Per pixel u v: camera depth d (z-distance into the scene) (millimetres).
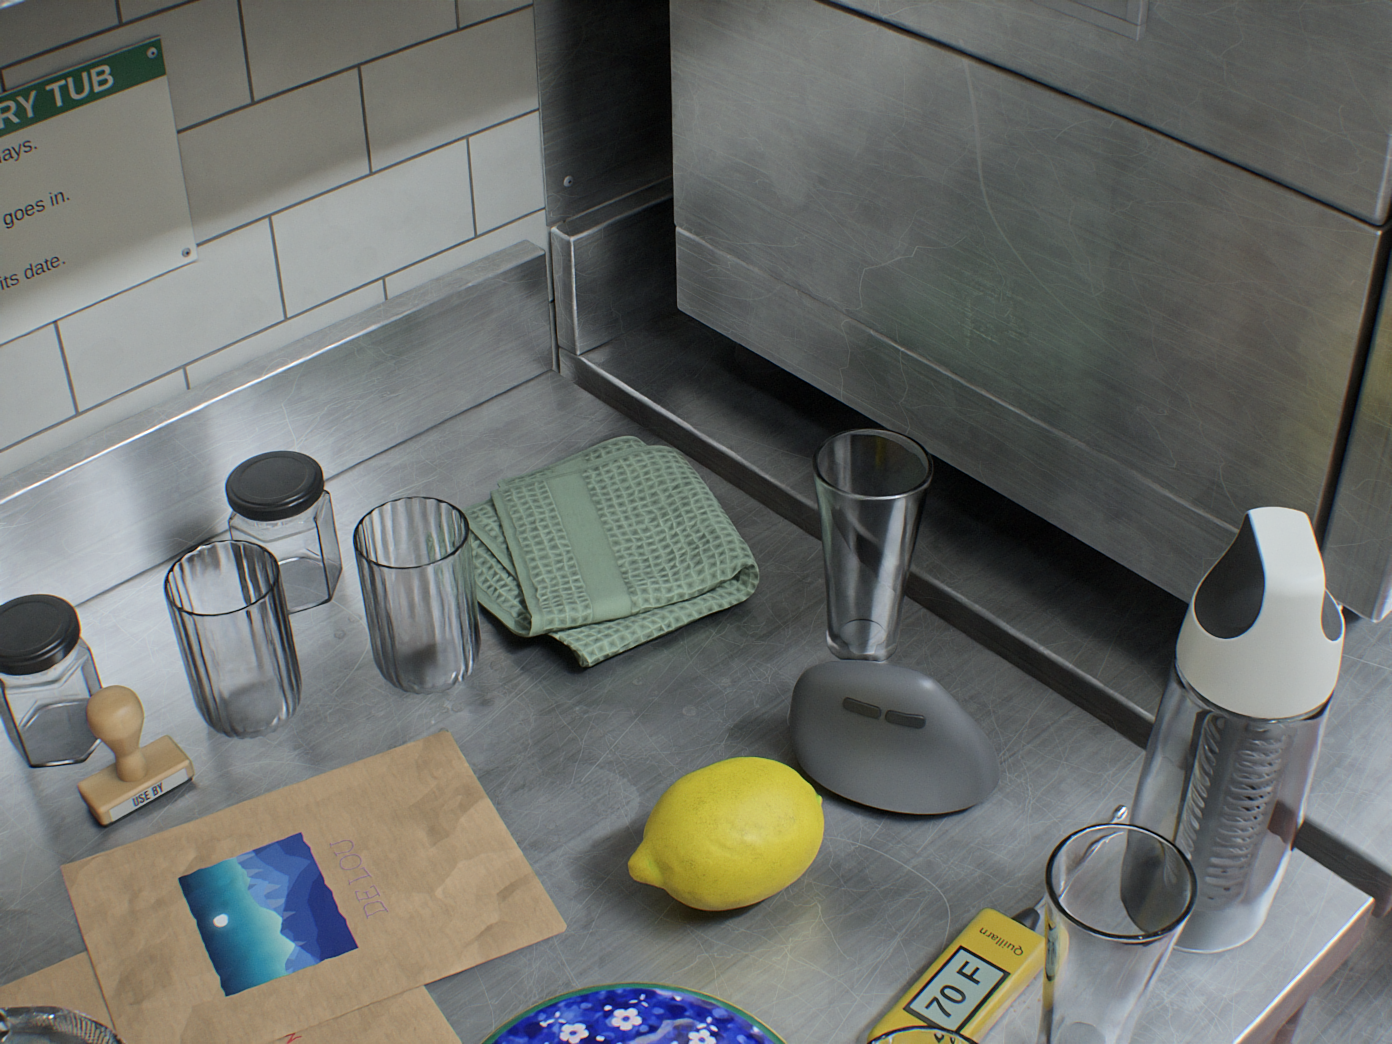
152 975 855
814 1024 839
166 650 1056
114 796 935
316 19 1048
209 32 999
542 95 1199
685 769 977
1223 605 769
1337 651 755
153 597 1095
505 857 923
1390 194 807
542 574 1082
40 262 986
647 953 875
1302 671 746
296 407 1143
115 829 938
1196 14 843
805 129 1102
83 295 1017
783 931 885
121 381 1070
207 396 1096
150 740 994
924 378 1120
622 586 1065
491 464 1204
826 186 1111
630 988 674
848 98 1060
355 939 877
